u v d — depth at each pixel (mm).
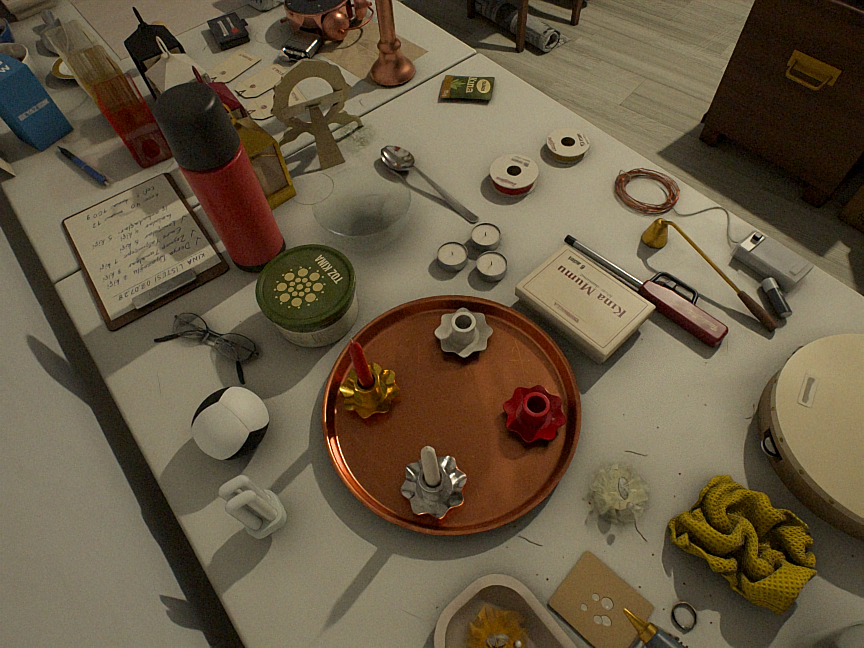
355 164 805
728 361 604
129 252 736
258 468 571
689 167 1787
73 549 399
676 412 576
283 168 734
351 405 591
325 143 786
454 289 676
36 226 777
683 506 526
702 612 479
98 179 809
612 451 559
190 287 699
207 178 571
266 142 694
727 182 1743
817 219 1643
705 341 611
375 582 507
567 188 755
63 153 847
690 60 2081
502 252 703
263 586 511
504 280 679
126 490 577
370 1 1040
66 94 940
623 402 586
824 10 1359
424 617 490
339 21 937
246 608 502
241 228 638
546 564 507
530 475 549
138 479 636
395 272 696
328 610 497
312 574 514
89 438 577
